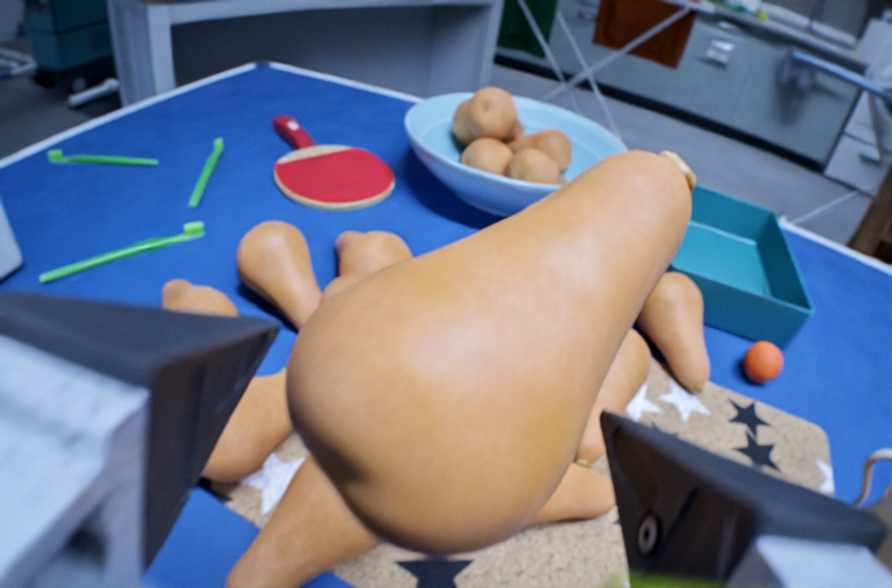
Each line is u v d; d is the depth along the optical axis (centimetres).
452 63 198.9
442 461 8.6
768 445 39.7
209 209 58.0
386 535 9.4
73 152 66.1
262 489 32.3
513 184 54.5
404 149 76.4
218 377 7.6
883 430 42.4
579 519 33.3
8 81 297.8
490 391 8.9
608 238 11.0
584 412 10.3
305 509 26.1
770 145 350.0
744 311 49.4
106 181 60.6
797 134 329.5
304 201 60.1
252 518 30.6
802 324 47.7
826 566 5.3
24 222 51.8
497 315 9.5
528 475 9.0
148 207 56.9
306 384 9.6
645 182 11.8
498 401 8.9
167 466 6.2
